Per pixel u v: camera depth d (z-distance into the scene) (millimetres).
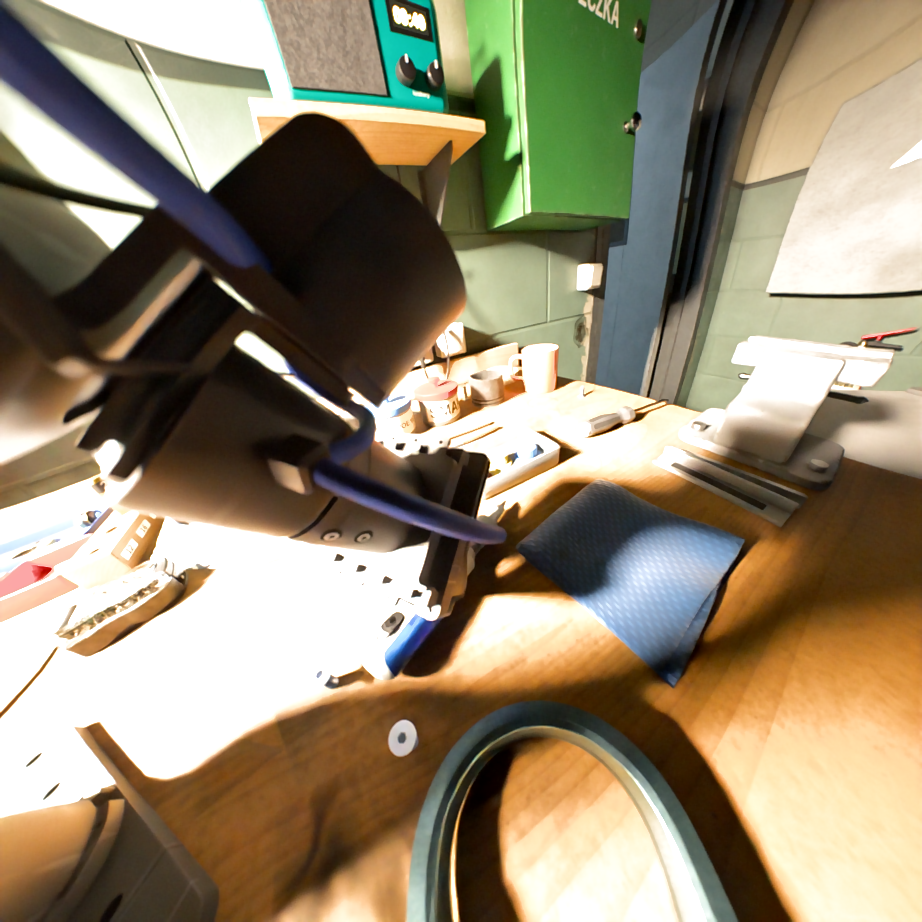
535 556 225
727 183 952
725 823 97
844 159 746
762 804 99
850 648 136
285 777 133
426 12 282
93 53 251
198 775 134
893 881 86
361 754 140
